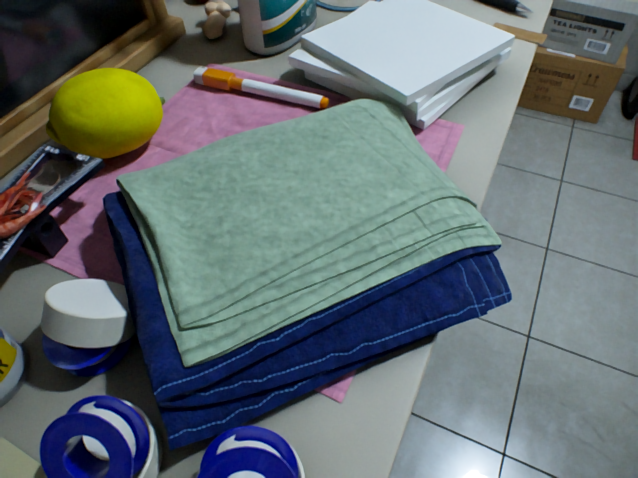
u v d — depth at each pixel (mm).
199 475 222
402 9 512
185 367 266
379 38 473
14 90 446
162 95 495
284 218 328
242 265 303
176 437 253
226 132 451
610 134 1811
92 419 233
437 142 433
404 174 352
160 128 457
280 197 341
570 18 1658
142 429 249
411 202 334
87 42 502
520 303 1349
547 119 1880
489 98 475
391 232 319
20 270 354
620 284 1380
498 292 329
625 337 1273
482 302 311
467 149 427
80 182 359
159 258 300
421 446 1112
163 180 346
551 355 1247
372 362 300
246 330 278
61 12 464
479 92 482
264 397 276
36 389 295
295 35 541
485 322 1314
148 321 273
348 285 296
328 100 464
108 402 250
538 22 571
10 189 341
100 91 381
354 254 309
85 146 392
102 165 372
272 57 537
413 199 335
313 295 292
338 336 289
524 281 1396
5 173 420
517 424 1137
